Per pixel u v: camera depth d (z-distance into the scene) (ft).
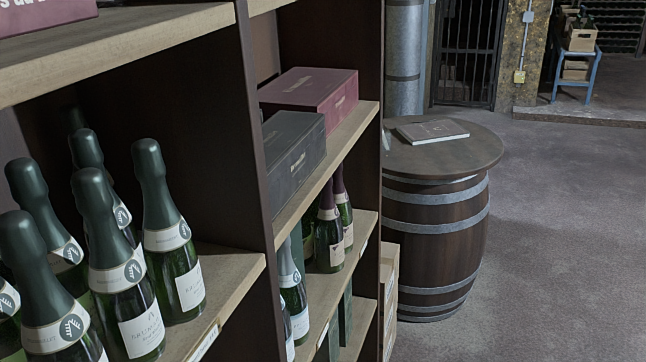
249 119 2.329
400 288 7.667
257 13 2.287
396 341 7.803
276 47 4.933
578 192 11.762
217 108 2.363
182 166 2.617
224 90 2.301
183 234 2.082
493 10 19.497
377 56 4.757
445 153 7.041
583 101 16.737
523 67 15.928
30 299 1.515
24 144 2.379
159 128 2.548
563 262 9.398
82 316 1.646
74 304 1.628
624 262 9.313
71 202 2.697
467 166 6.644
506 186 12.184
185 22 1.777
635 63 20.725
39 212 1.859
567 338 7.696
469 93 17.845
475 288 8.845
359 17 4.641
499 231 10.435
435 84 17.228
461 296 7.951
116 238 1.797
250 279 2.567
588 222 10.588
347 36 4.767
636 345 7.505
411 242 7.170
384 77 9.402
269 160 2.959
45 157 2.502
